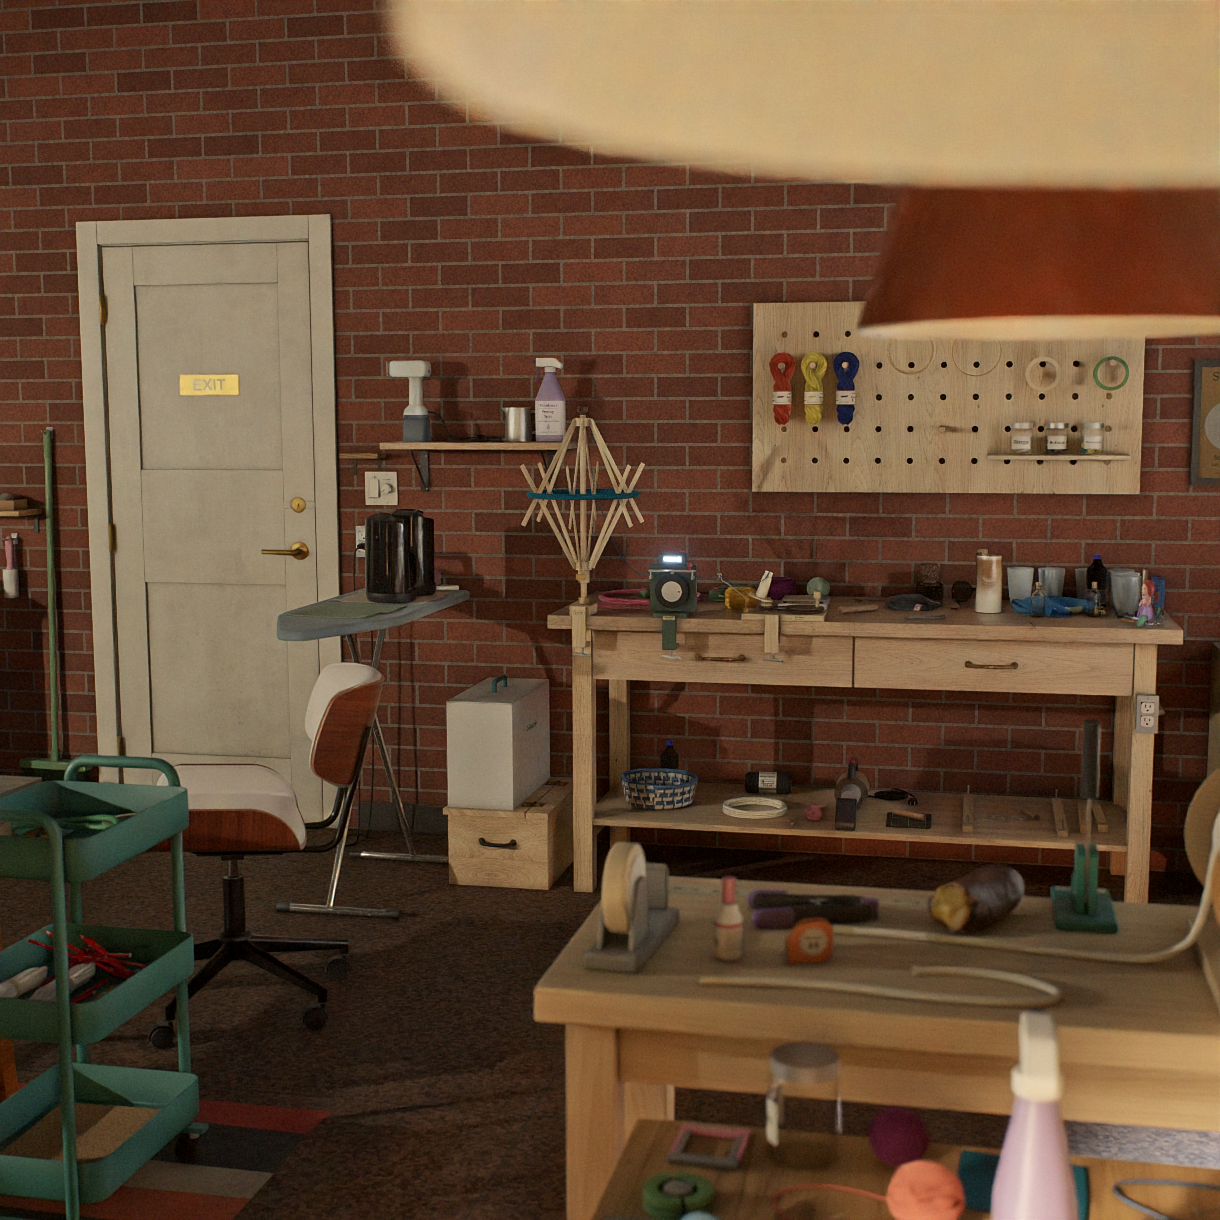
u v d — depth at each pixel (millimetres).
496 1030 3958
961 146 355
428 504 5656
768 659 4835
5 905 4968
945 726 5371
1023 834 4855
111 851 2863
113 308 5820
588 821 5049
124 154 5740
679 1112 3495
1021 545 5251
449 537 5654
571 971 1825
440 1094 3591
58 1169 2861
